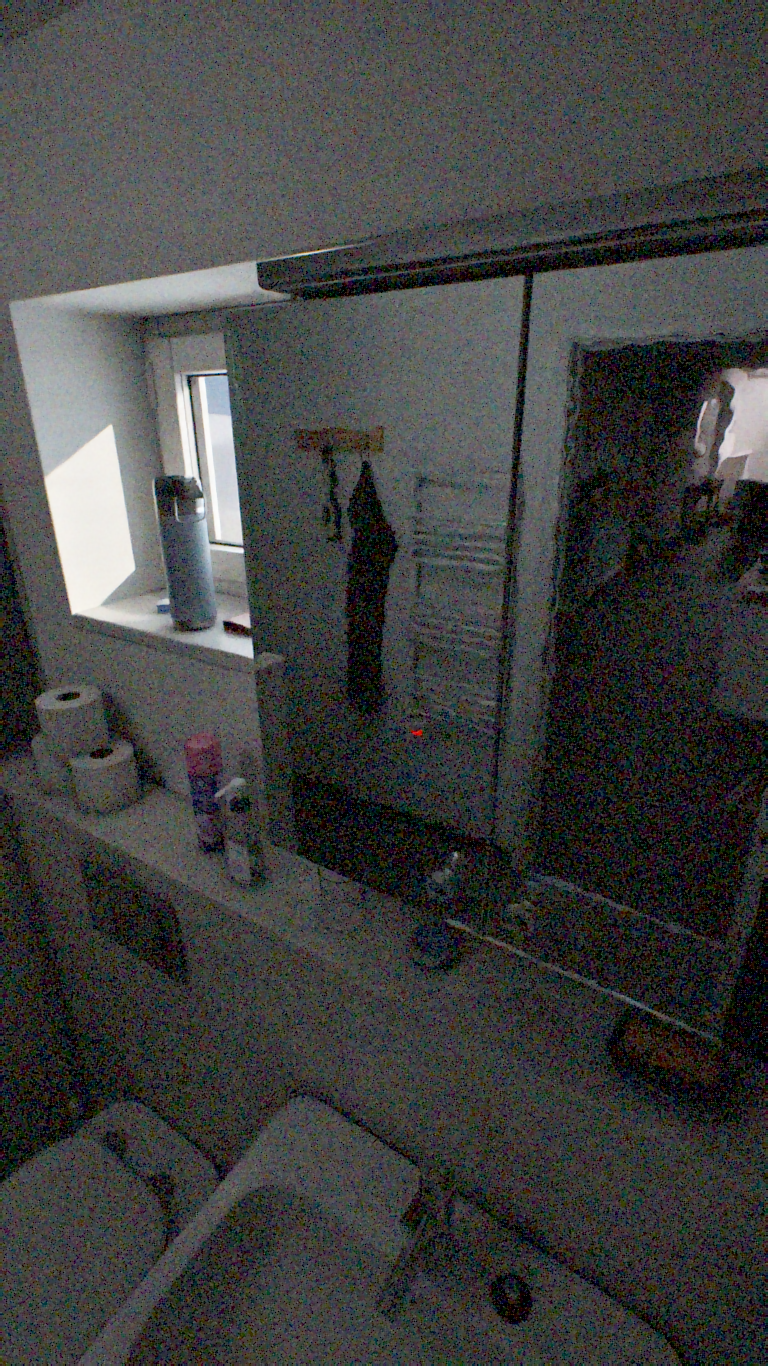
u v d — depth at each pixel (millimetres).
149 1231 1188
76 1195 1241
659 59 513
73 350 1155
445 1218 766
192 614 1132
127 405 1263
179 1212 1257
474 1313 773
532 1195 810
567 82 550
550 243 434
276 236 748
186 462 1284
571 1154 746
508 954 876
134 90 788
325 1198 887
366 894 987
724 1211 651
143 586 1380
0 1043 1415
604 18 523
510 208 606
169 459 1298
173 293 985
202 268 821
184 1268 820
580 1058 735
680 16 498
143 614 1244
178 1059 1276
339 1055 948
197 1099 1289
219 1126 1274
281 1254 925
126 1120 1421
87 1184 1258
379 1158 933
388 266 500
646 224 401
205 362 1165
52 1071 1548
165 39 743
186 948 1102
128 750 1210
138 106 792
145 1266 1142
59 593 1257
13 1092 1469
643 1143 680
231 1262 885
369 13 617
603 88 538
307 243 730
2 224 997
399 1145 940
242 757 1109
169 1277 809
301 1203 901
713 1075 670
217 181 766
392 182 656
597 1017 784
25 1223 1199
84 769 1153
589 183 565
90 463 1225
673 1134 658
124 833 1137
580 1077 715
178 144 779
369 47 627
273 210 739
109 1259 1148
